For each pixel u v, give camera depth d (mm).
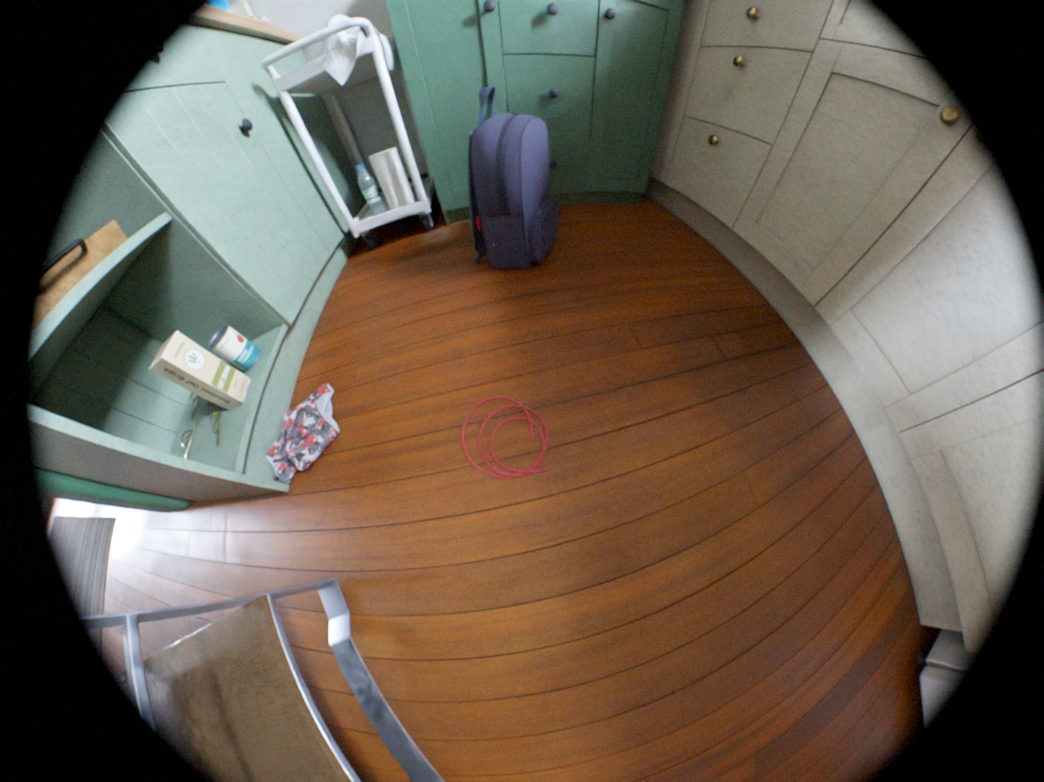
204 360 250
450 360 517
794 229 404
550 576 320
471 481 395
